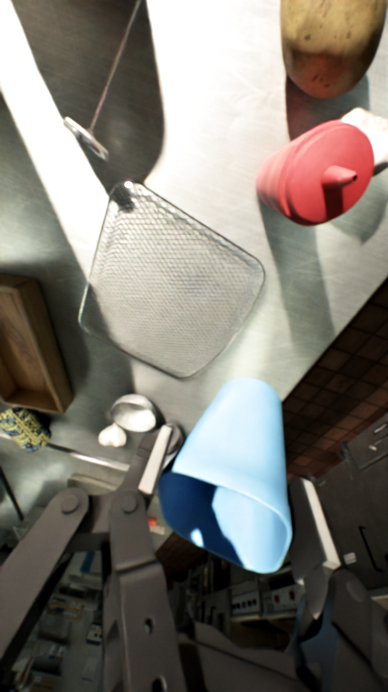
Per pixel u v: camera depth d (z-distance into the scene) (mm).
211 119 255
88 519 78
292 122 248
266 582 2335
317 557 91
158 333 432
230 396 157
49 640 4752
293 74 205
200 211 308
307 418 1798
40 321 416
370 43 177
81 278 387
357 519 1571
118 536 72
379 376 1484
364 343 1364
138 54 234
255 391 161
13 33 237
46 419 654
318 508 106
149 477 93
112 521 75
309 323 381
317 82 200
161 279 370
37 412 639
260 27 215
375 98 231
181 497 143
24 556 62
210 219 312
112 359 486
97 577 2045
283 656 63
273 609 2033
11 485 994
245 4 209
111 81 248
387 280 1147
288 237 312
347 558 1554
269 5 207
